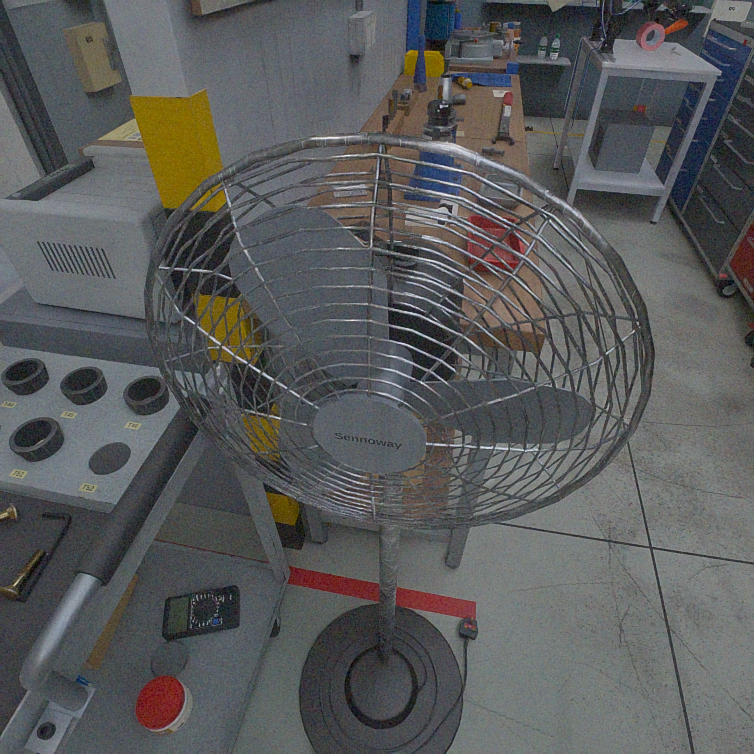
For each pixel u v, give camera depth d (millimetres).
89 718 986
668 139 3201
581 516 1489
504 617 1272
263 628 1123
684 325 2199
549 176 3492
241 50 684
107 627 1080
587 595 1312
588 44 2821
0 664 443
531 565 1376
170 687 968
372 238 272
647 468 1620
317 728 1072
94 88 2585
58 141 2485
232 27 650
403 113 1439
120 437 649
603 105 4421
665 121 4406
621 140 2835
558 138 4128
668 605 1289
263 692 1144
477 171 1185
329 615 1276
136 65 560
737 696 1127
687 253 2685
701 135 2724
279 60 815
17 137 2392
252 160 280
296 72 897
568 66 4264
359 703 1086
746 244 2158
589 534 1445
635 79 4228
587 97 4402
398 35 1840
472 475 1046
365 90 1443
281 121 861
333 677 1148
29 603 486
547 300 2339
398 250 428
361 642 1205
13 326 1066
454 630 1248
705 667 1176
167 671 1054
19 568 512
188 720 987
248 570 1226
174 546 1250
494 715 1109
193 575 1215
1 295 2372
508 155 1270
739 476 1593
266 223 313
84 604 357
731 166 2361
